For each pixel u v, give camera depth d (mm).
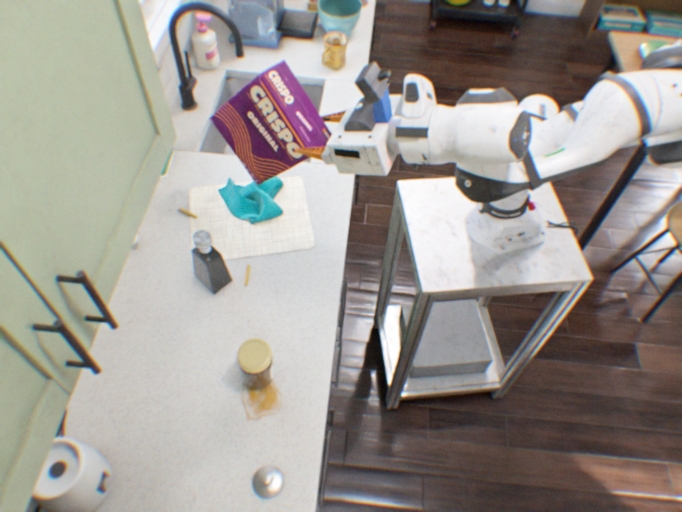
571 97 3301
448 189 1592
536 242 1478
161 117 885
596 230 2465
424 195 1574
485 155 756
